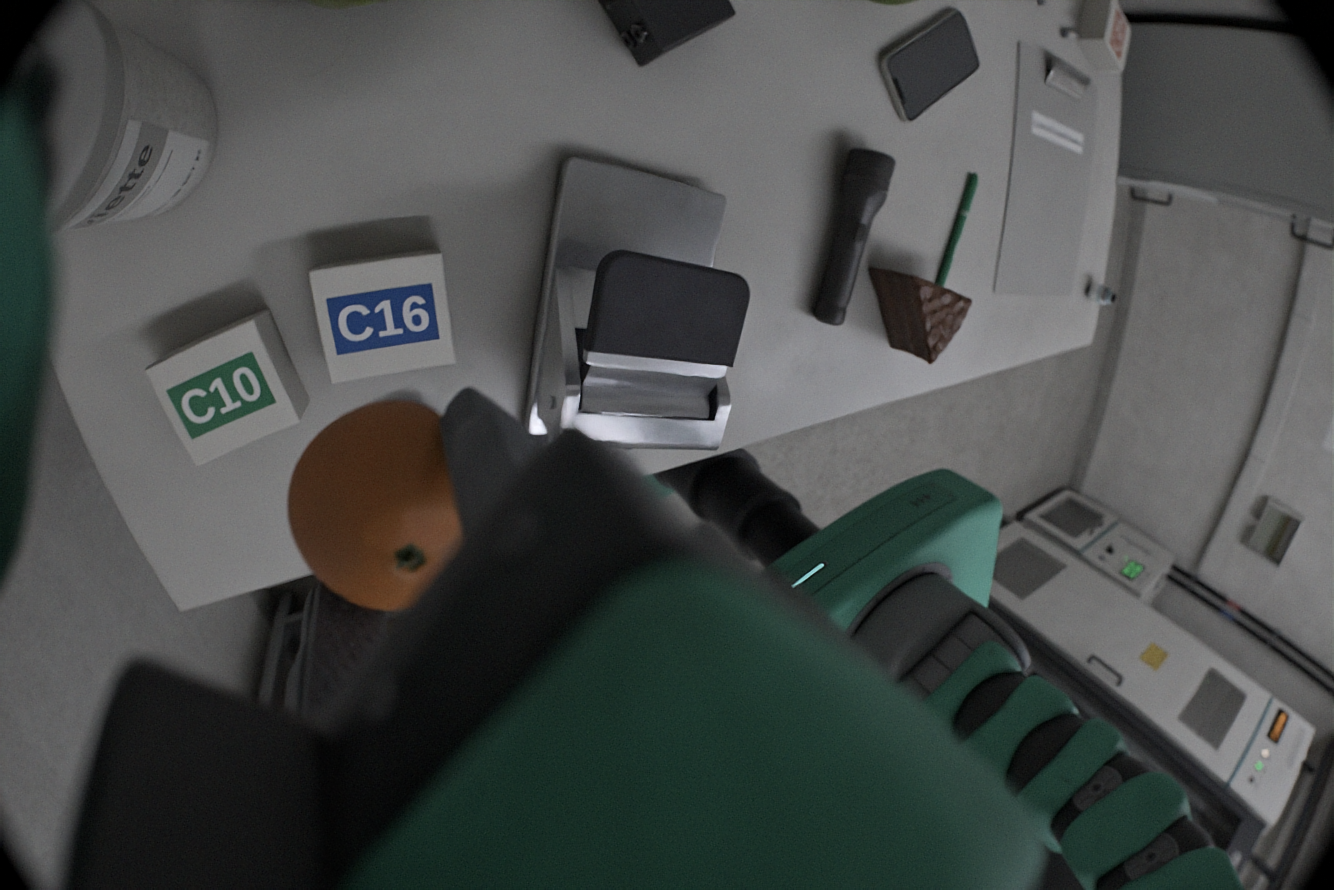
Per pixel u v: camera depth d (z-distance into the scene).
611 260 0.298
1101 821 0.261
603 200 0.356
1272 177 0.476
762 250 0.452
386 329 0.315
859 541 0.537
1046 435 2.588
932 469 2.207
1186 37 0.501
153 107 0.158
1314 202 0.423
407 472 0.104
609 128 0.356
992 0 0.421
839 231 0.455
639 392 0.362
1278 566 1.720
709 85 0.368
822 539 0.558
